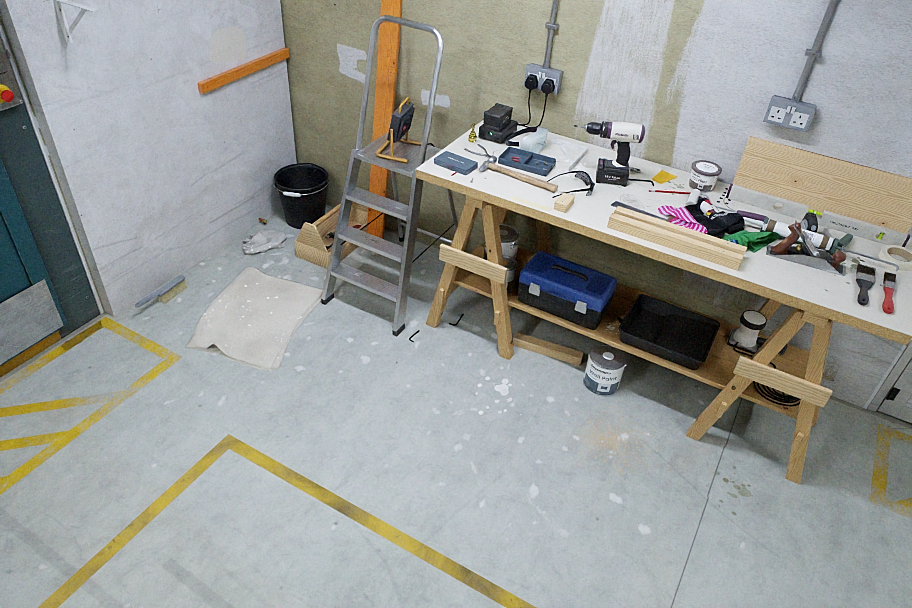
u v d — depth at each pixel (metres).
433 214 3.481
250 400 2.697
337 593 2.112
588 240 3.093
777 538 2.349
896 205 2.345
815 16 2.198
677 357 2.585
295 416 2.647
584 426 2.689
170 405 2.655
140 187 2.902
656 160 2.727
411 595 2.120
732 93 2.449
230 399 2.695
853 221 2.354
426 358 2.935
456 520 2.333
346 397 2.737
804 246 2.192
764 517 2.411
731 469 2.566
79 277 2.869
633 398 2.821
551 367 2.935
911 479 2.577
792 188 2.482
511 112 2.776
